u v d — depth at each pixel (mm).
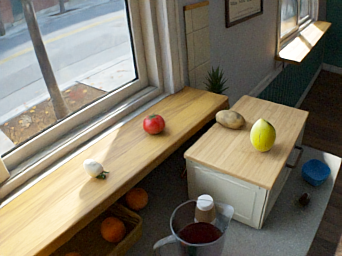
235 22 1244
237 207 757
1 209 582
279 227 751
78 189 640
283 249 684
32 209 586
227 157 744
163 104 962
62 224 548
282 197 849
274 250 687
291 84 2480
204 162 740
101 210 610
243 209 746
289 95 2522
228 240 739
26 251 482
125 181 656
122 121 889
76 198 614
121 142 792
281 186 831
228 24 1197
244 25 1361
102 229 722
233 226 779
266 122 694
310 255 1509
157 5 864
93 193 626
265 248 698
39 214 573
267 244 708
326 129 2643
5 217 560
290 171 914
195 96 993
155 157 725
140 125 860
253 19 1431
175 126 839
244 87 1575
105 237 719
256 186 673
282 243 702
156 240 762
